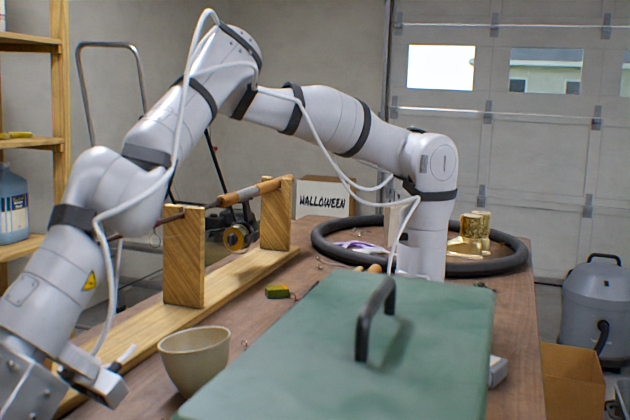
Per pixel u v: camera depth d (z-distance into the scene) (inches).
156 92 154.68
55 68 98.84
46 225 121.40
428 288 28.28
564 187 165.15
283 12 183.80
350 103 40.55
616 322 111.90
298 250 65.04
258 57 36.19
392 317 24.33
